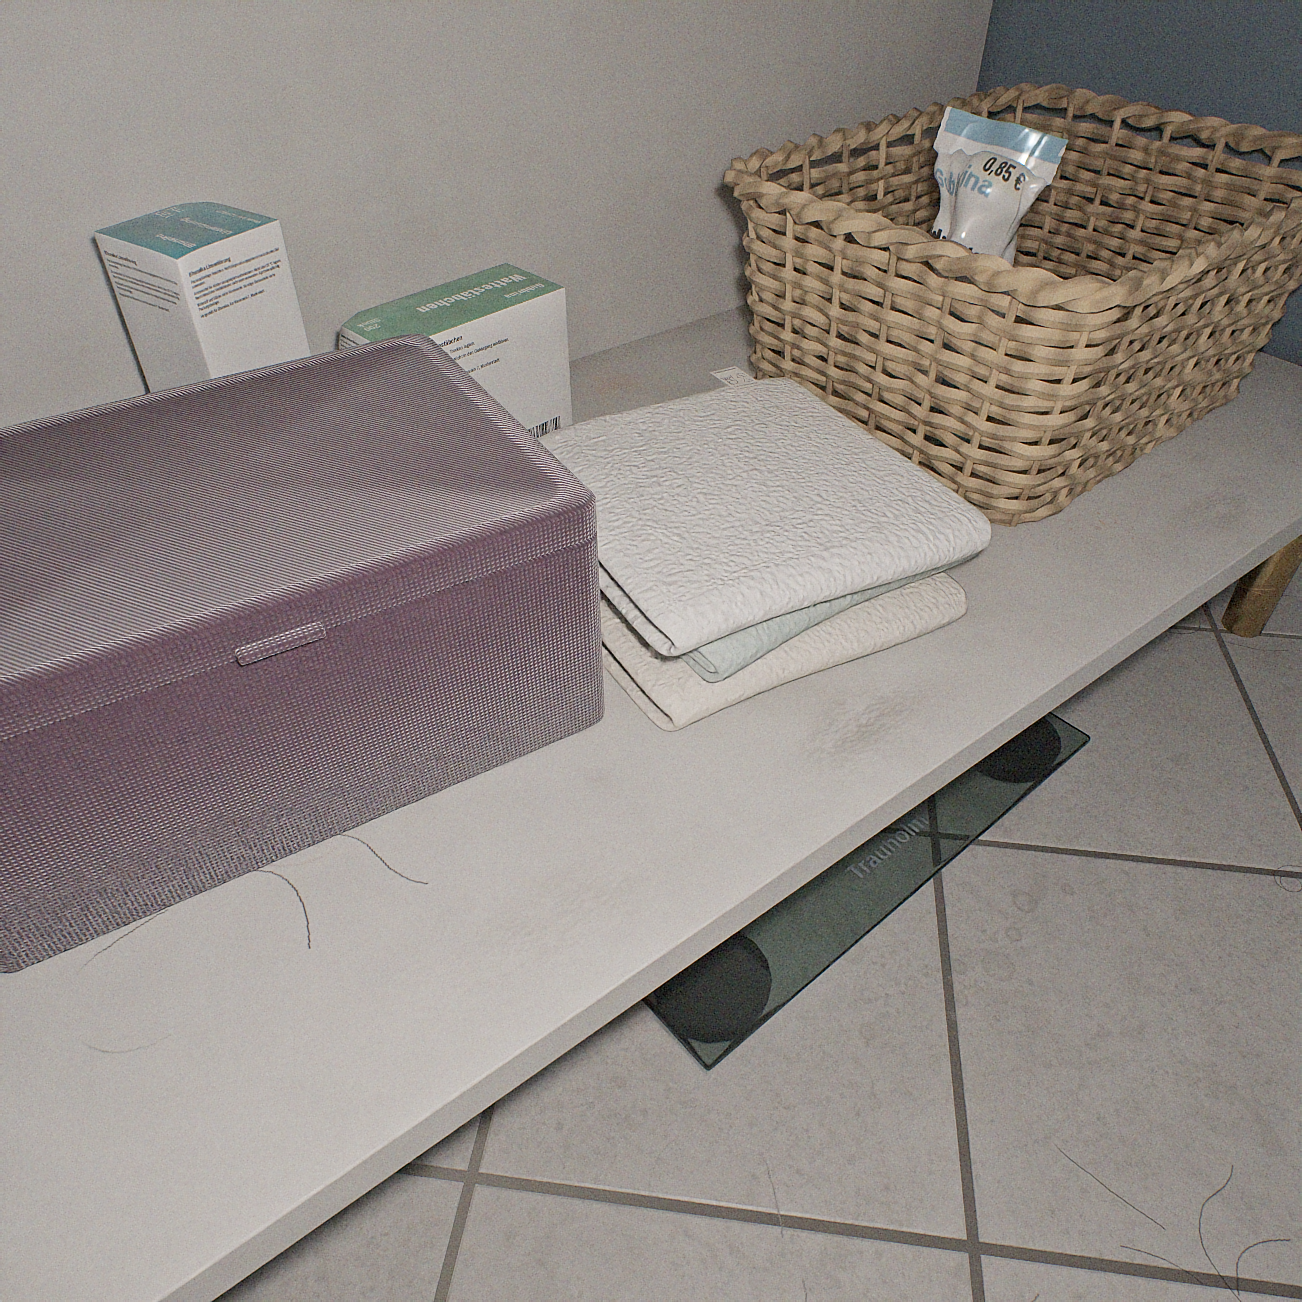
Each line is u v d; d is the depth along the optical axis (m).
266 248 0.405
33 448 0.341
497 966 0.305
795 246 0.475
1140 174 0.587
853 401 0.499
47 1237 0.248
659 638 0.357
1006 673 0.404
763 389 0.472
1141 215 0.596
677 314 0.649
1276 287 0.503
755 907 0.333
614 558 0.370
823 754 0.371
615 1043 0.463
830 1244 0.400
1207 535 0.478
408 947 0.310
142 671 0.266
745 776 0.363
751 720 0.384
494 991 0.299
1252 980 0.488
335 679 0.301
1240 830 0.557
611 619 0.400
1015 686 0.399
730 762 0.368
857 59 0.630
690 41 0.552
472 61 0.485
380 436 0.348
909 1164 0.423
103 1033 0.288
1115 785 0.581
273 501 0.317
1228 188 0.558
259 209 0.461
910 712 0.388
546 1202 0.411
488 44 0.486
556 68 0.513
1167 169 0.579
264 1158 0.263
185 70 0.416
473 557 0.303
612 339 0.627
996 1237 0.402
